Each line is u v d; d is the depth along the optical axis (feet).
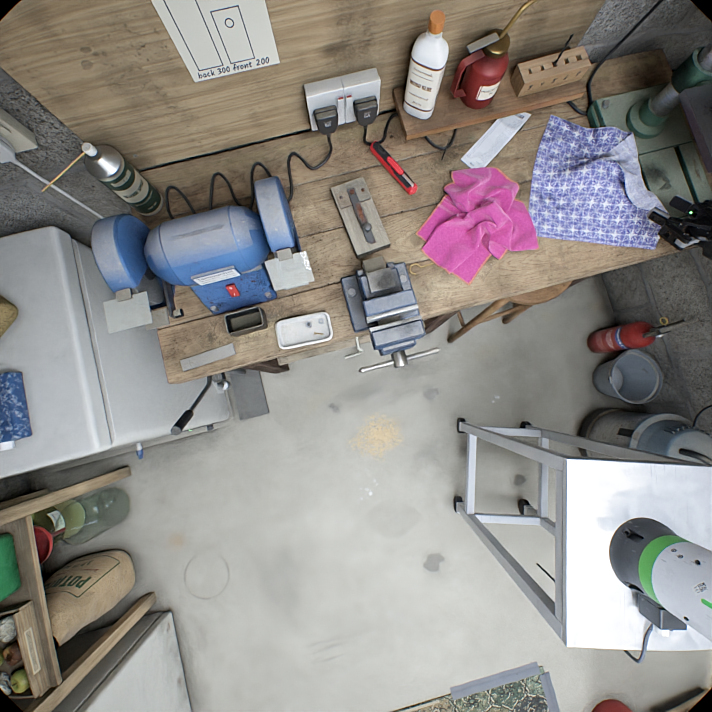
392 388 5.339
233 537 5.113
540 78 2.199
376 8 1.789
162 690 4.362
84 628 4.980
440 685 4.947
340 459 5.233
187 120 2.142
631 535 2.351
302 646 4.980
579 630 2.339
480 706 4.904
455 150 2.634
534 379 5.370
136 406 3.065
